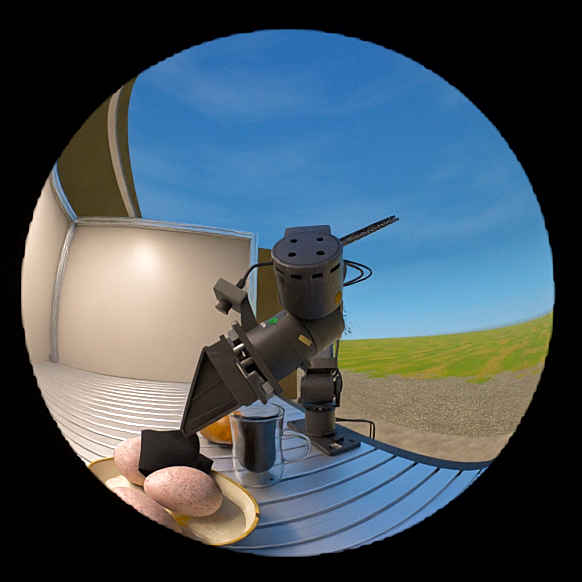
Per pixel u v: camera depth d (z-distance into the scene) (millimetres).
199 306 1009
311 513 155
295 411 580
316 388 384
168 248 993
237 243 1156
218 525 95
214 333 1013
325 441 354
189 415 182
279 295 217
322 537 104
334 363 403
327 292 177
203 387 196
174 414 475
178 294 976
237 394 180
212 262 1078
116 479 103
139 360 833
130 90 634
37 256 418
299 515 151
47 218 443
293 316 216
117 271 859
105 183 1163
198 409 186
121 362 790
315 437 373
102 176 1062
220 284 225
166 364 886
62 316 668
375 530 91
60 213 572
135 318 864
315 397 382
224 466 265
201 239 1076
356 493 186
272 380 167
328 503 173
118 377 753
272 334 204
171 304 953
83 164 697
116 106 265
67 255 720
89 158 740
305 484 224
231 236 1133
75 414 247
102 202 1223
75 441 138
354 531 102
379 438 1753
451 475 146
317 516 146
